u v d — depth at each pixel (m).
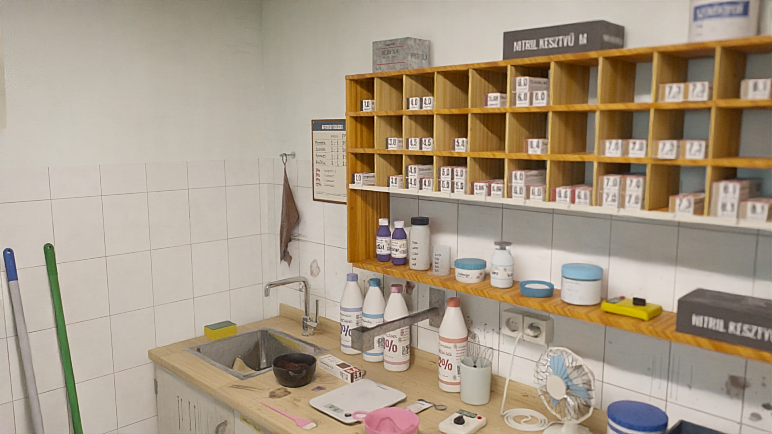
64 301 1.896
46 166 1.821
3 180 1.745
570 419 1.383
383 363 1.901
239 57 2.247
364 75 1.694
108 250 1.977
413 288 1.885
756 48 1.091
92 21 1.872
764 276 1.203
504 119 1.560
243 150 2.300
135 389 2.090
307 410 1.584
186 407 1.892
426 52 1.692
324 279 2.194
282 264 2.371
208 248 2.236
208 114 2.181
